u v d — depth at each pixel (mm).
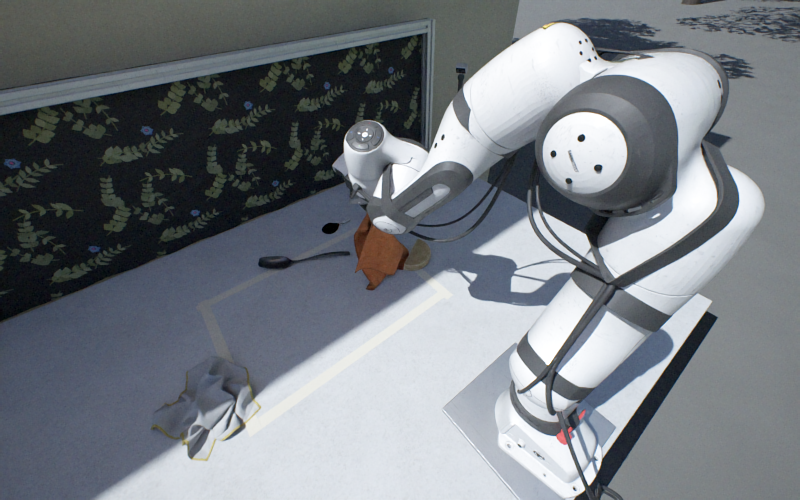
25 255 919
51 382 827
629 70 260
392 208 546
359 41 1148
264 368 841
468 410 744
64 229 950
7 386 822
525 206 1327
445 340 888
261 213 1320
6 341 918
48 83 766
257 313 968
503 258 1113
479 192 1409
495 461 670
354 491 647
